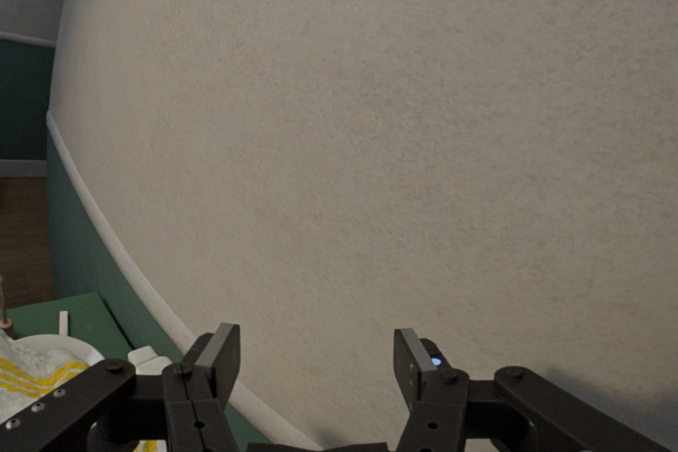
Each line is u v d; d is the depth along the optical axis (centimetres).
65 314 29.0
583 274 12.2
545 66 15.6
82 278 44.5
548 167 14.5
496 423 5.5
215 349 7.4
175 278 27.0
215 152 26.5
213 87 28.2
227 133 26.1
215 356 7.0
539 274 13.2
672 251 10.5
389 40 20.3
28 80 159.2
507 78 16.5
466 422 5.7
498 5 17.5
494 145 16.0
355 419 14.8
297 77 23.3
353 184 19.4
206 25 30.6
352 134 20.2
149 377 5.4
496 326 13.3
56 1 177.0
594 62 14.5
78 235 46.5
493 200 15.3
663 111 12.4
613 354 10.1
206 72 29.2
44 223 119.6
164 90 32.9
